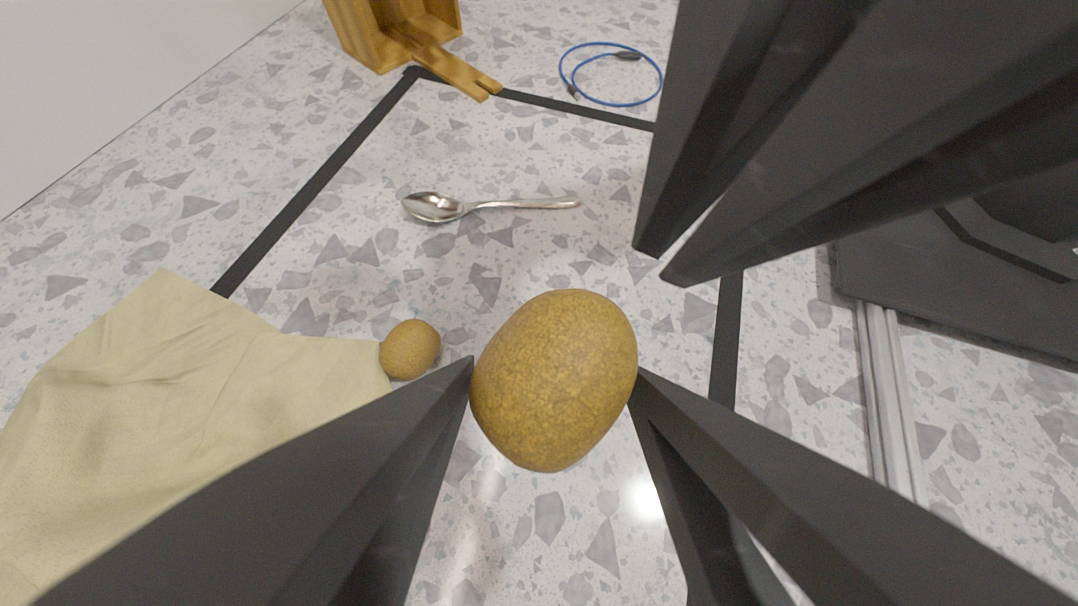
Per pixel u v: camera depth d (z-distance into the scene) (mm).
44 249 339
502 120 451
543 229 371
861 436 283
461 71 484
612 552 242
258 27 521
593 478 263
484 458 266
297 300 323
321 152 413
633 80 502
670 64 62
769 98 67
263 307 318
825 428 285
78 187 376
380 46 506
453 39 536
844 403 295
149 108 433
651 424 88
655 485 84
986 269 333
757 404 293
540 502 254
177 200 372
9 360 289
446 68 486
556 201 385
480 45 531
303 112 445
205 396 278
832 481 51
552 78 498
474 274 342
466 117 452
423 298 328
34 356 291
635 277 347
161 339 300
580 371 72
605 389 74
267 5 524
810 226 58
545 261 352
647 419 89
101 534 198
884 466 266
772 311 334
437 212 371
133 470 244
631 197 396
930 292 319
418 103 461
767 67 69
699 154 65
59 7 347
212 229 356
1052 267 326
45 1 339
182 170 392
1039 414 297
